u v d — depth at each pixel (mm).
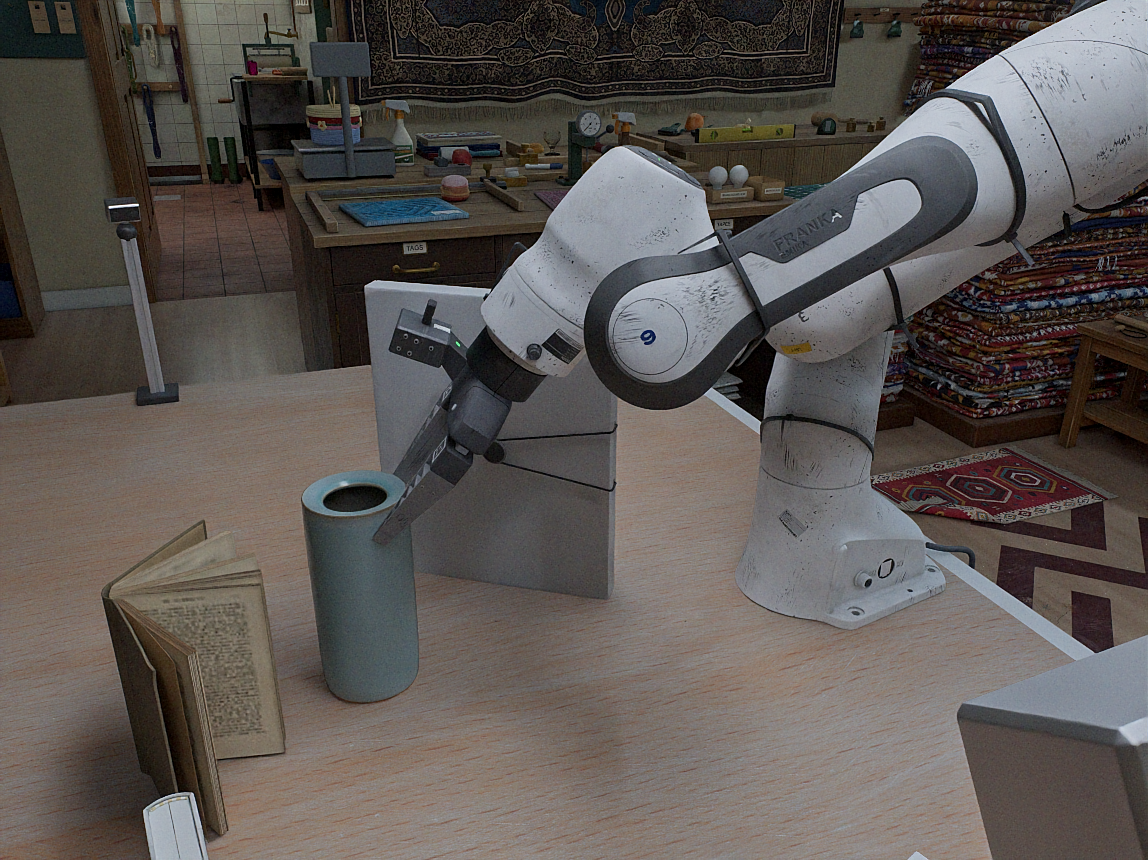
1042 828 118
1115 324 3093
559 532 998
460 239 2668
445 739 824
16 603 1014
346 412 1493
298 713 854
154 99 7958
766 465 977
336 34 4666
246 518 1181
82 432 1420
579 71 5080
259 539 1134
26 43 4239
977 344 3192
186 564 786
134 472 1298
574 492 975
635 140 3921
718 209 2885
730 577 1059
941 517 2796
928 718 851
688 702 868
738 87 5412
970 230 607
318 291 2820
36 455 1347
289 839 726
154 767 753
